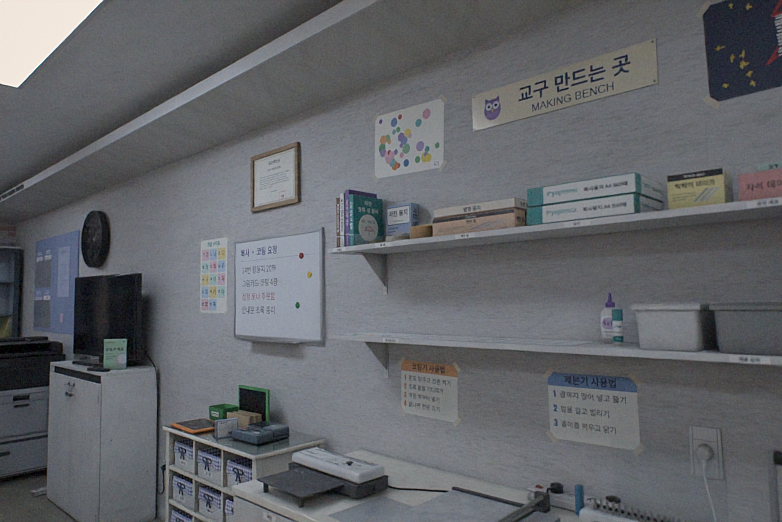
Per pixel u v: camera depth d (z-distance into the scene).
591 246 1.661
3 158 3.997
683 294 1.482
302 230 2.601
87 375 3.500
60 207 5.136
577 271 1.688
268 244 2.794
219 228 3.153
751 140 1.389
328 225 2.498
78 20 2.026
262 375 2.806
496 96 1.907
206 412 3.173
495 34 1.915
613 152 1.626
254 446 2.303
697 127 1.475
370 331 2.288
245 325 2.909
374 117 2.319
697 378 1.451
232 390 2.993
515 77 1.863
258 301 2.835
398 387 2.170
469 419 1.936
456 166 2.018
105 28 2.134
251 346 2.884
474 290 1.943
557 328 1.725
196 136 3.066
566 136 1.729
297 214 2.659
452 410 1.986
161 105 2.765
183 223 3.456
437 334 2.038
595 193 1.435
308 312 2.553
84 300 3.950
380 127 2.293
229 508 2.300
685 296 1.479
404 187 2.190
